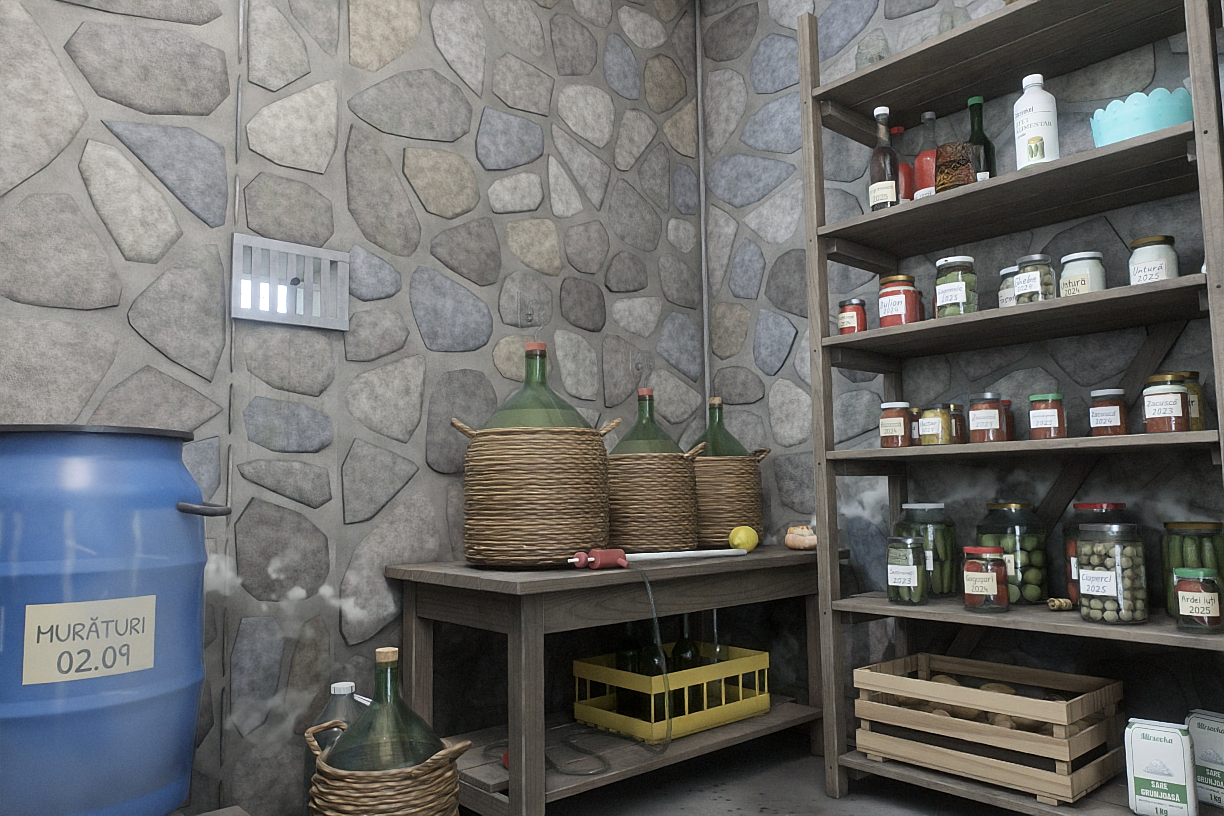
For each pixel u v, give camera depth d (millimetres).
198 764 1792
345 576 2029
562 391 2513
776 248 2739
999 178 1808
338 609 2016
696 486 2475
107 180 1758
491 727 2215
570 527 1882
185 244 1857
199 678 1450
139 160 1810
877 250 2287
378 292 2141
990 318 1809
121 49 1796
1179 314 1798
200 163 1884
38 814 1228
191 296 1850
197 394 1843
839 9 2592
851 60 2554
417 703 2031
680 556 2056
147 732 1328
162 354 1809
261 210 1963
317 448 2007
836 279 2559
